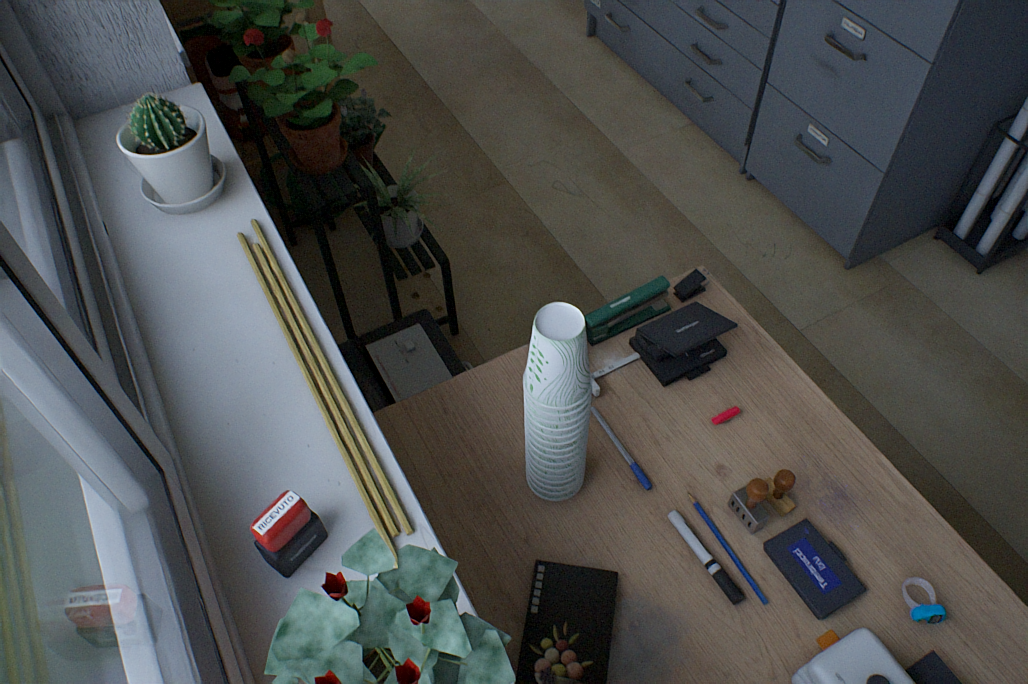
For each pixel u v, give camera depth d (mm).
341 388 871
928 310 2226
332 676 490
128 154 976
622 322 1255
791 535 1019
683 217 2473
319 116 1543
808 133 2215
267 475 811
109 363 833
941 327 2188
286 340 912
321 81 1526
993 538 1808
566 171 2616
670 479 1091
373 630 561
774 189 2442
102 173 1109
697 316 1185
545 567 1000
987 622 963
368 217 2061
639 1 2675
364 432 841
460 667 562
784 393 1174
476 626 580
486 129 2759
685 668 937
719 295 1294
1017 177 2288
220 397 872
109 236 1031
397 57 3042
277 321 929
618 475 1096
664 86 2829
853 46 1954
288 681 533
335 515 783
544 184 2578
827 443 1121
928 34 1755
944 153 2111
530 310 2251
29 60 1073
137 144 1029
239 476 811
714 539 1036
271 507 704
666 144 2692
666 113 2798
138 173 1107
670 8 2541
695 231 2434
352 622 532
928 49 1771
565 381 864
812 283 2296
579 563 1020
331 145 1677
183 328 933
